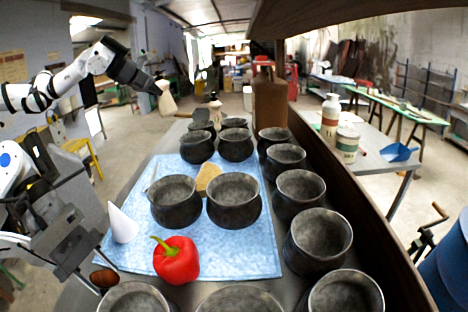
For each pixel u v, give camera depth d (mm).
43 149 214
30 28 1044
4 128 988
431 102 3108
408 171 689
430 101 3139
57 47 1591
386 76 4863
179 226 355
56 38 1523
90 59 369
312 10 252
